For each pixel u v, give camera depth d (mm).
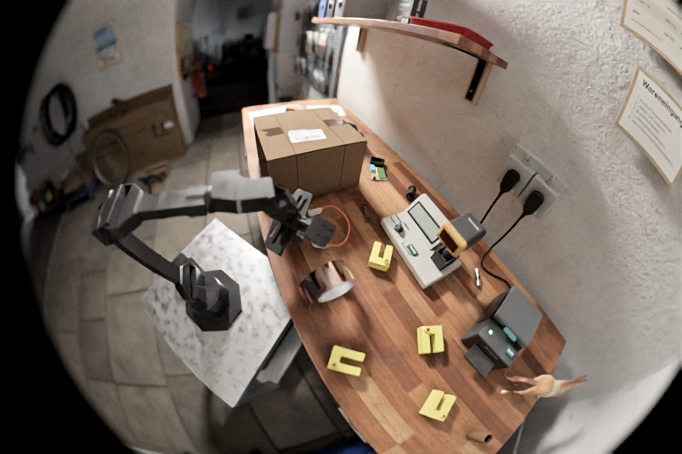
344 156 586
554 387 168
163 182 1401
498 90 506
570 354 334
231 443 277
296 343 793
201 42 3919
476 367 290
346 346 341
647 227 173
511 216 569
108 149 955
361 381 287
